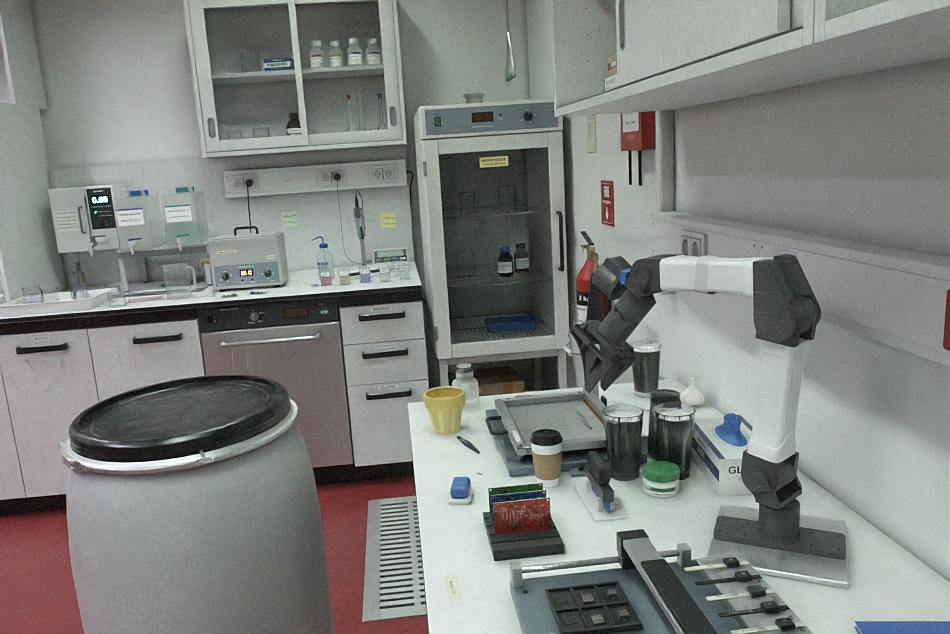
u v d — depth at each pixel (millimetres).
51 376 3071
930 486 1106
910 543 1161
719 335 1806
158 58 3672
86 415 1463
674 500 1385
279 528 1388
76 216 3471
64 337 3044
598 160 2713
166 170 3668
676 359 2102
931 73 1035
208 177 3693
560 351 3283
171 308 3035
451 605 1104
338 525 2955
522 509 1261
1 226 3141
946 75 1007
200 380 1666
